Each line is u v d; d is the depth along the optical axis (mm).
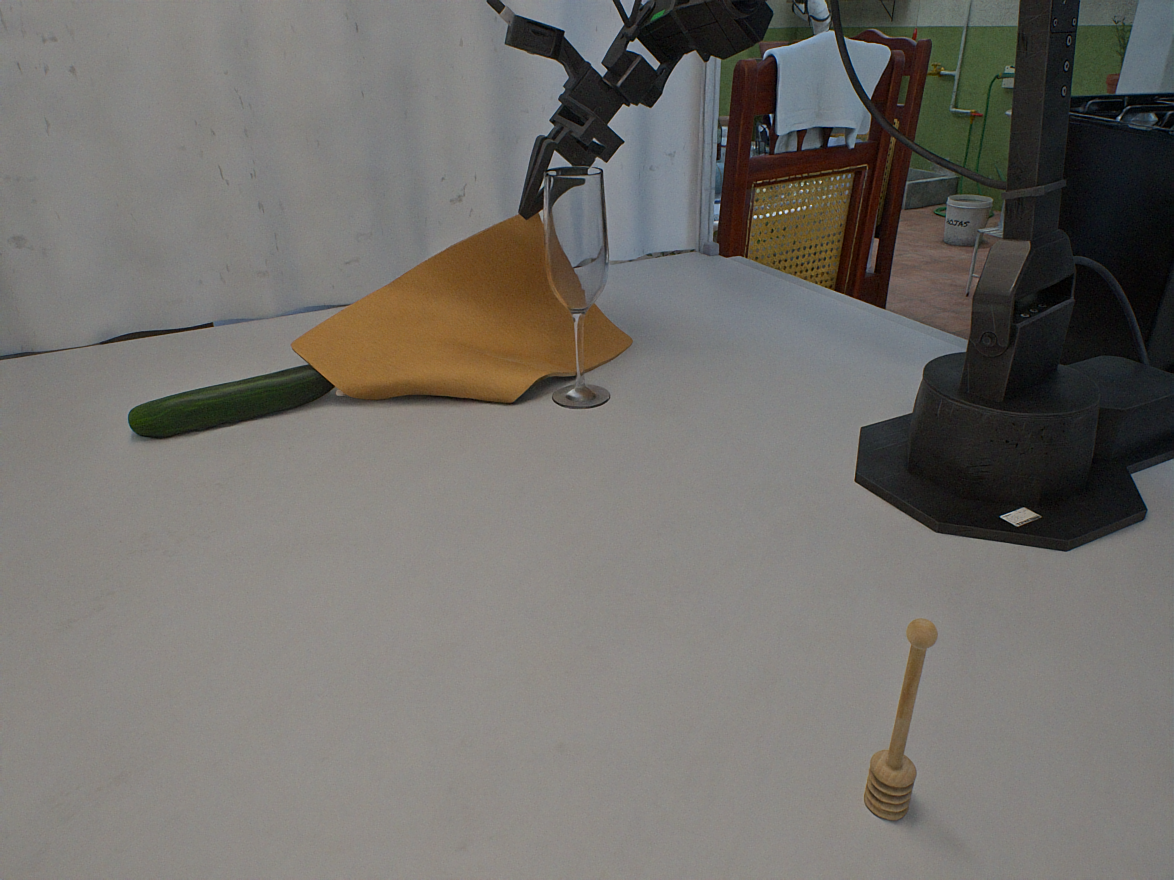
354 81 1002
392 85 1034
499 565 569
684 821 384
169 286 1011
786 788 400
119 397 845
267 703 458
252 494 663
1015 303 604
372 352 811
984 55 5137
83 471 704
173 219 985
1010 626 501
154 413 738
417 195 1110
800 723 436
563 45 758
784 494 644
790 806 390
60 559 587
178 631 514
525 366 823
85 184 938
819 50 1469
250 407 775
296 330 1018
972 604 520
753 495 644
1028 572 548
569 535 600
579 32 1118
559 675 472
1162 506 616
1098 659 474
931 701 448
